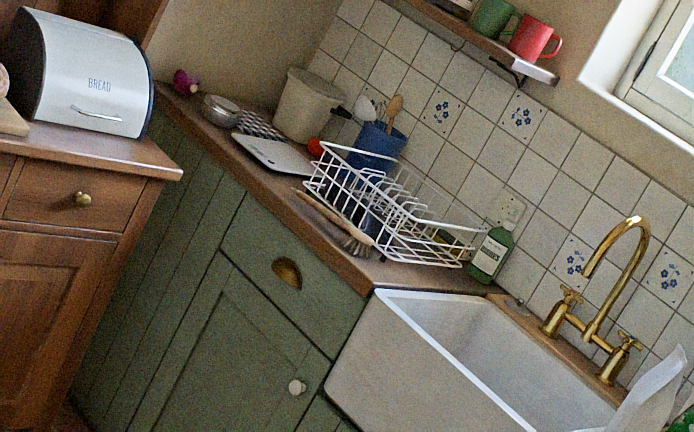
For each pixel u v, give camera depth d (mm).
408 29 2822
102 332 2732
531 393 2326
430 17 2524
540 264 2499
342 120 2938
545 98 2545
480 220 2616
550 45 2550
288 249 2338
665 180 2322
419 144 2759
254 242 2407
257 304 2382
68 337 2387
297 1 2905
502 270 2560
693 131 2473
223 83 2897
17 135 2001
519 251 2535
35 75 2116
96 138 2215
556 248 2471
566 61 2517
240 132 2652
